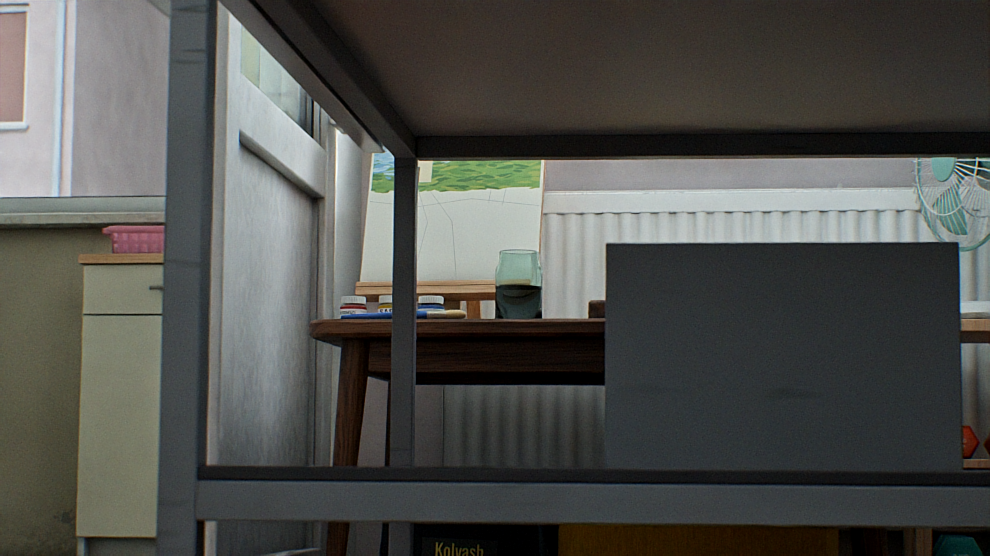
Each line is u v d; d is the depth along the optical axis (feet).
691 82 7.976
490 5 6.722
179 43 5.213
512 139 9.218
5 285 18.448
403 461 9.103
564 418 11.647
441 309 10.201
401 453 9.107
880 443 6.040
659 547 9.421
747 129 9.015
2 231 18.509
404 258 9.204
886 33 7.086
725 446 6.083
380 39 7.251
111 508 16.755
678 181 12.114
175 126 5.189
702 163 12.107
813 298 6.107
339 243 12.484
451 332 9.768
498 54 7.487
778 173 12.040
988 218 10.772
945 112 8.567
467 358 9.946
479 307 11.264
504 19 6.922
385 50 7.434
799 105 8.438
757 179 12.053
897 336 6.070
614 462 6.109
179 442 5.098
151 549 16.873
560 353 9.887
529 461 11.640
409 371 9.145
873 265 6.101
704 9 6.752
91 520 16.766
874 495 4.920
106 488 16.779
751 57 7.502
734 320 6.122
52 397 18.272
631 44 7.298
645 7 6.731
